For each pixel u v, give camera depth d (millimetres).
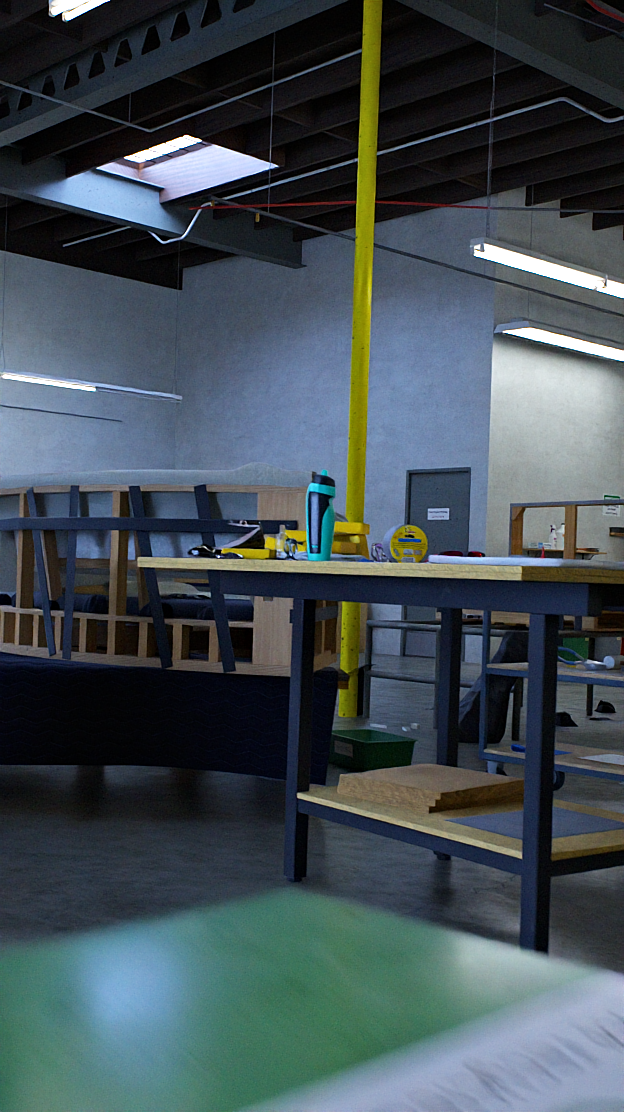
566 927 3302
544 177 12780
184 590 5699
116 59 10698
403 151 12444
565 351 14255
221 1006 235
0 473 15537
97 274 16428
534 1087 204
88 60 10316
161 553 5071
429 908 3436
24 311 15722
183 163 13813
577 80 9511
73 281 16188
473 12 8660
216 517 4854
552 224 14043
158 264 17015
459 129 11355
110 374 16589
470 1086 204
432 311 14013
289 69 10954
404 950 274
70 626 5113
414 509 14155
